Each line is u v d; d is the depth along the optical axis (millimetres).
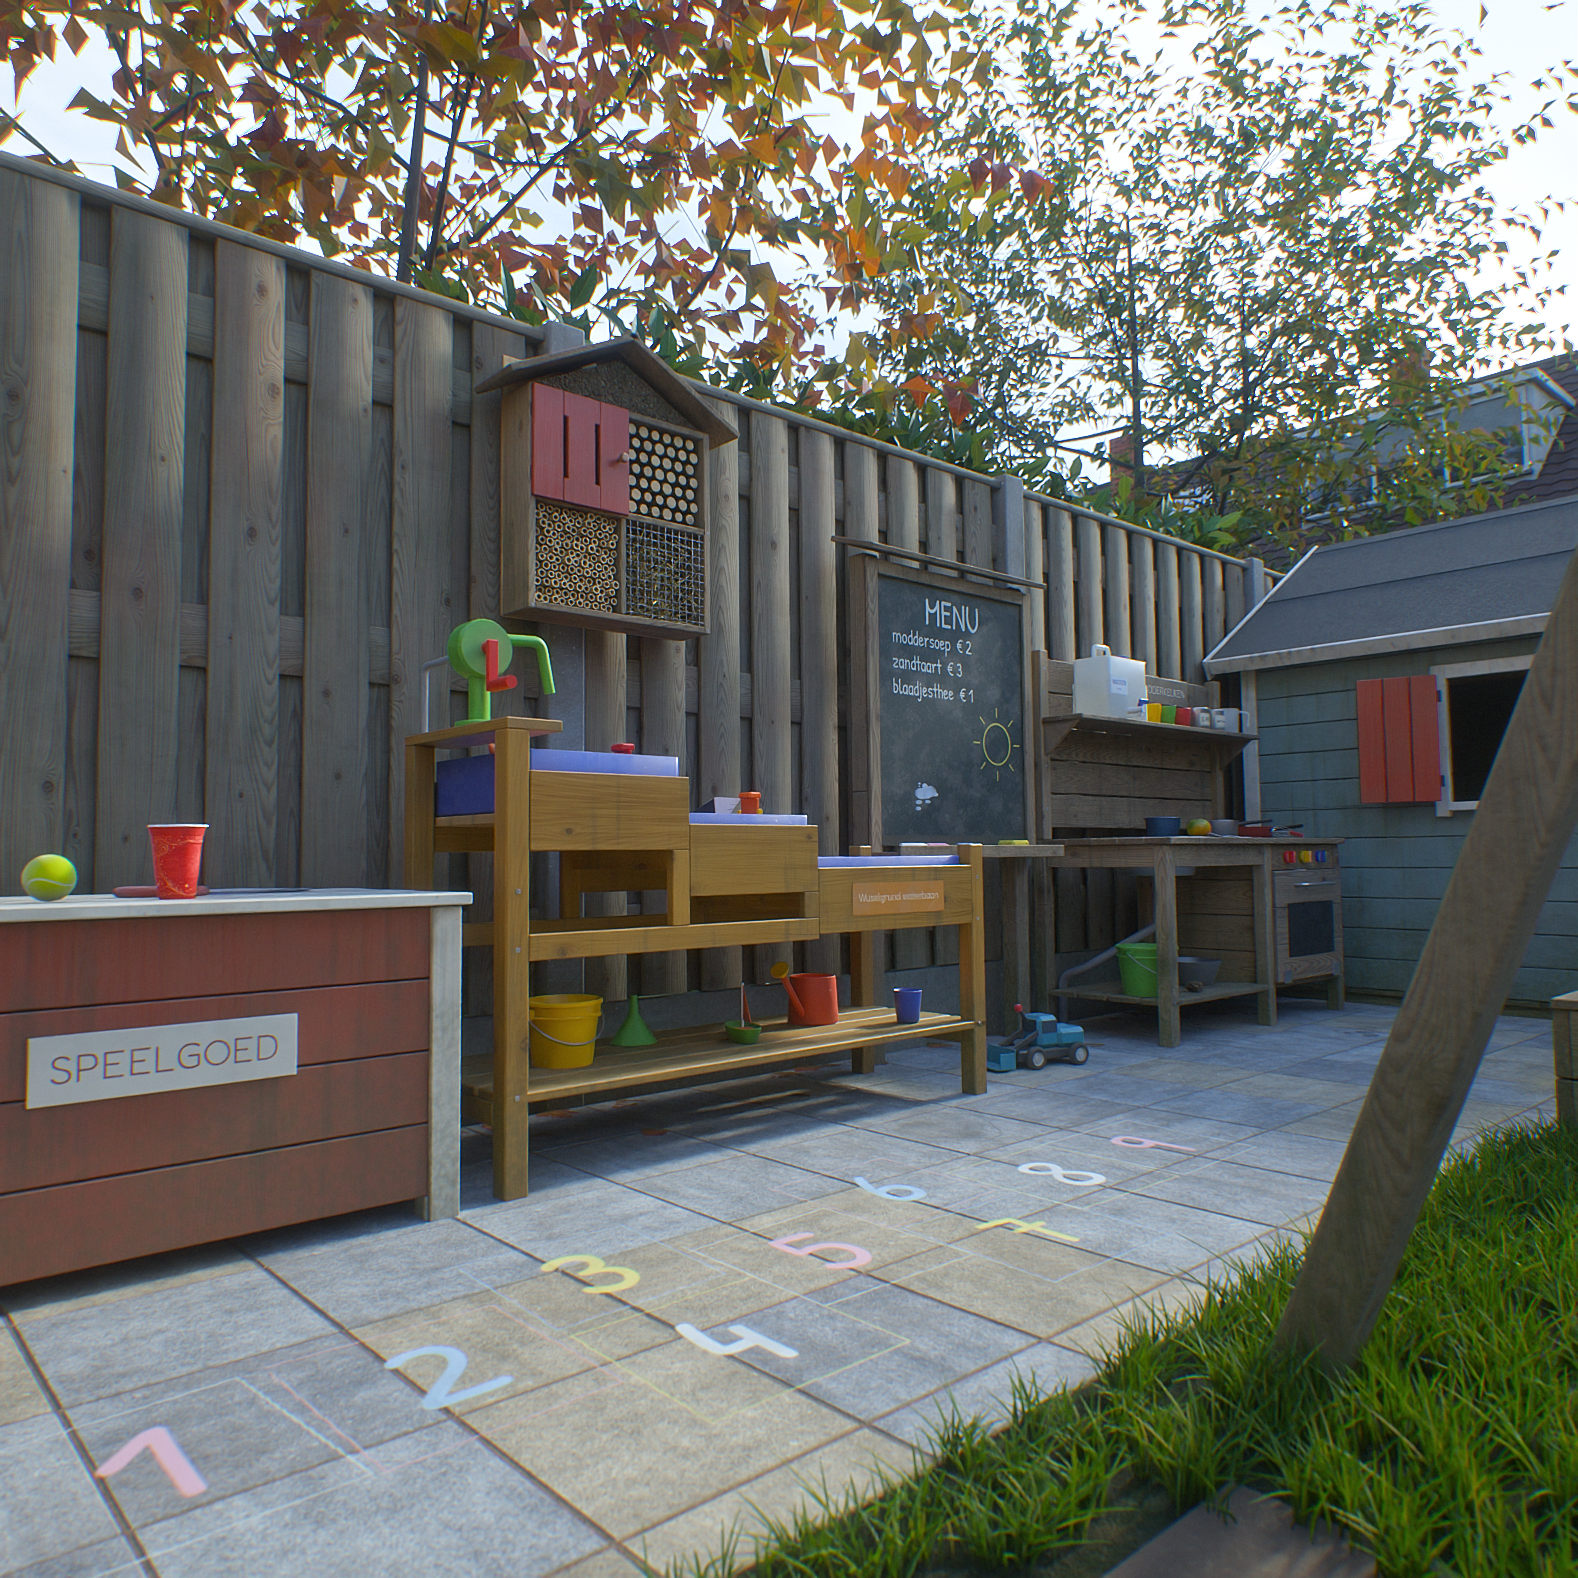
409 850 2268
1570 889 3834
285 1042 1714
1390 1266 1210
